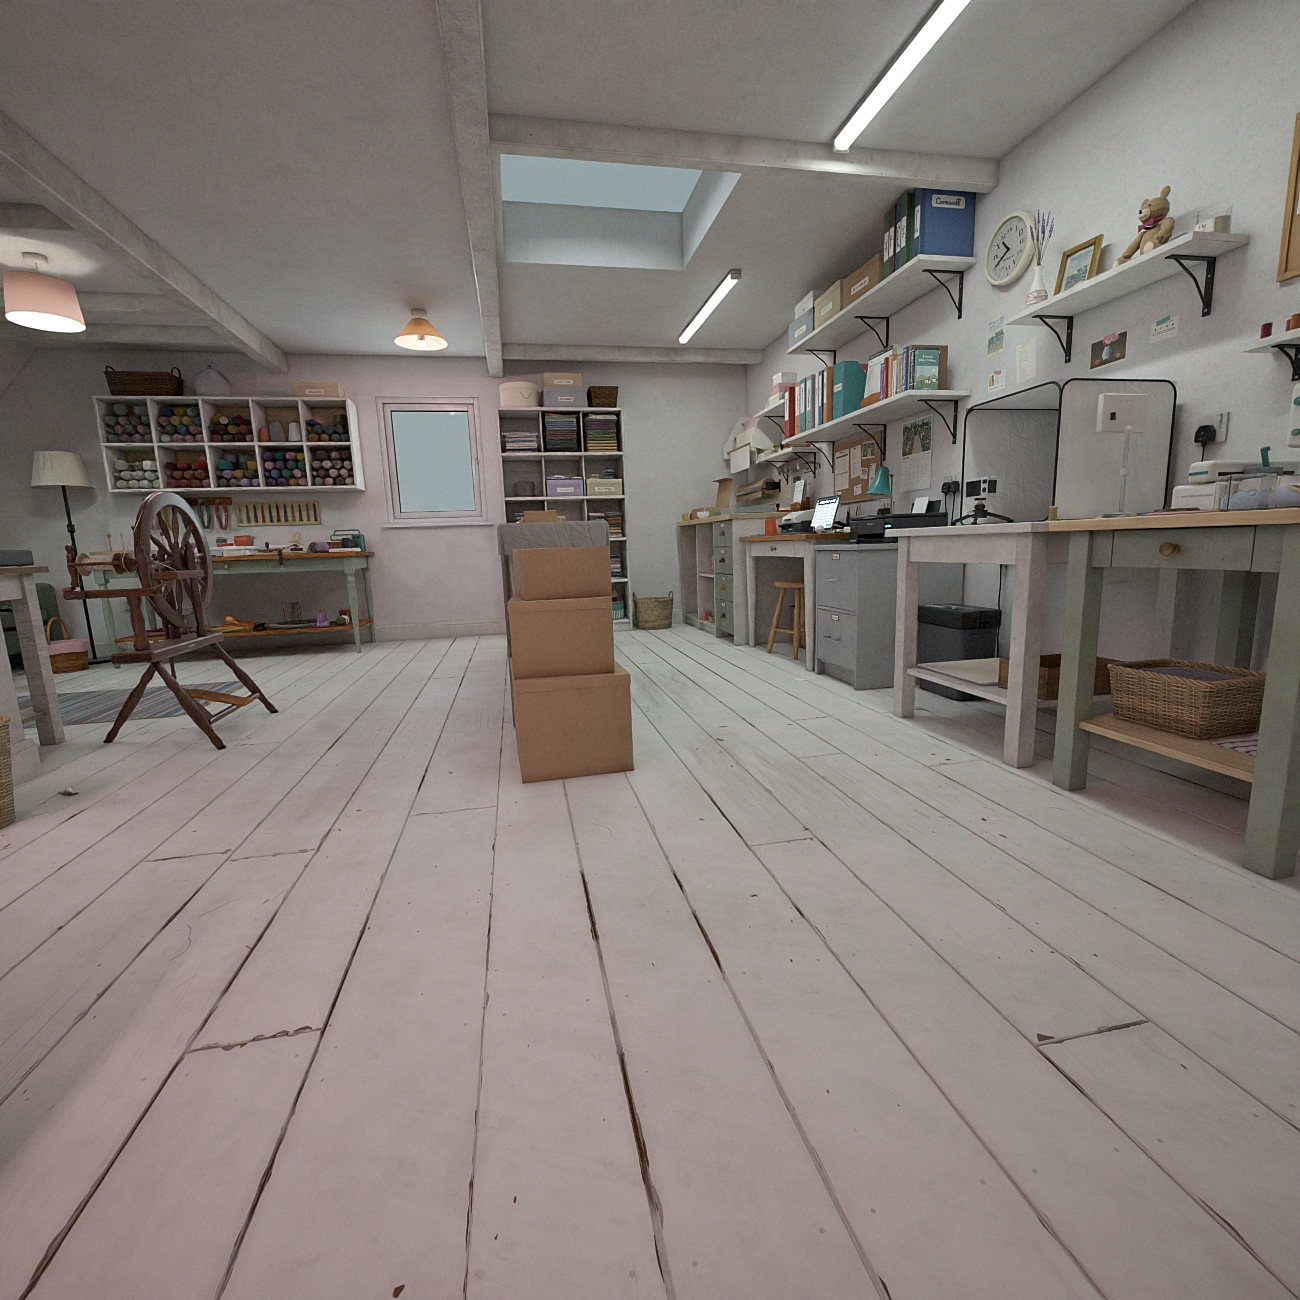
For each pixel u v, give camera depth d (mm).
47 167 2372
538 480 5352
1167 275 2023
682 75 2121
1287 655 1240
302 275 3523
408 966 1122
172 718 2961
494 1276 639
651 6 1845
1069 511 1985
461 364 5120
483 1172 746
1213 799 1683
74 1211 718
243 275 3496
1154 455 2018
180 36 1889
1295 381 1728
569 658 1988
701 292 3969
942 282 2918
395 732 2595
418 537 5259
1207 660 1999
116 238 2776
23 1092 884
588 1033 953
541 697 1946
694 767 2064
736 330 4709
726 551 4463
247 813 1823
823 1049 908
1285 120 1710
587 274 3645
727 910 1258
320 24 1865
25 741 2190
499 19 1870
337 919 1276
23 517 4687
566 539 2464
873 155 2561
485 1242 671
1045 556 1853
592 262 3532
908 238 2878
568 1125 803
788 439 4119
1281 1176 708
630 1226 681
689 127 2388
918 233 2795
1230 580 1814
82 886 1444
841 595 3086
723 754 2180
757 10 1872
